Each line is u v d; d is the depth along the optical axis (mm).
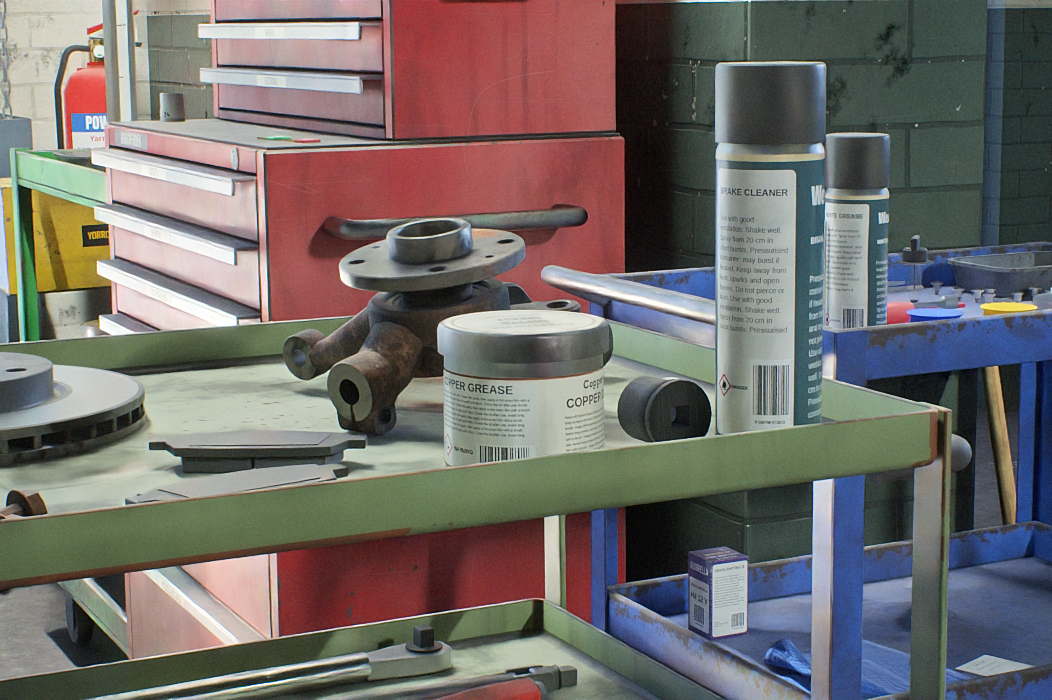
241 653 1582
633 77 2458
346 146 2198
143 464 1197
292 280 2186
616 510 2120
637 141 2463
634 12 2443
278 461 1170
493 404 1125
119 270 2633
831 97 2275
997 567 2326
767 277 1165
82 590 3286
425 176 2239
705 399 1213
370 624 1630
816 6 2249
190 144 2391
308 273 2193
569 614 1651
